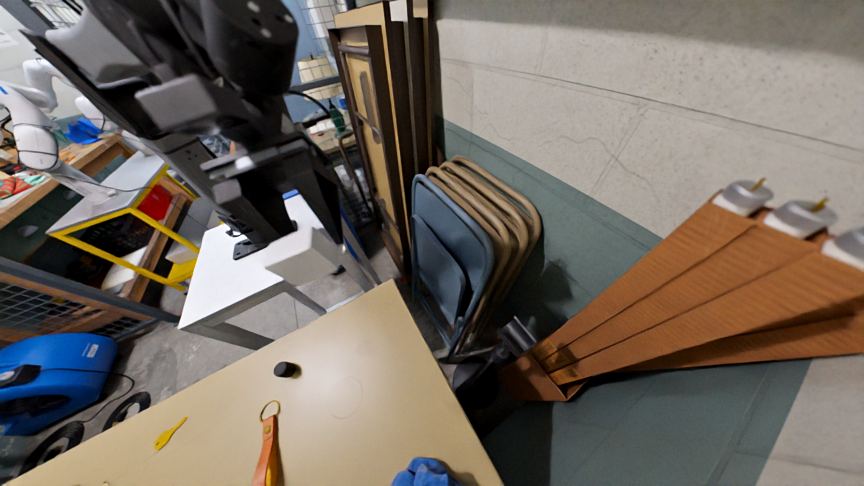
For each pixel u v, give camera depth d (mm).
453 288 733
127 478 290
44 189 1120
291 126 215
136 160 1483
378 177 1182
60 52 215
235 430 323
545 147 435
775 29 168
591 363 401
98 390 1085
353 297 1309
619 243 387
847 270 121
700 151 243
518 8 348
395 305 446
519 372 764
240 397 353
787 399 188
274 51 153
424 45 576
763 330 220
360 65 745
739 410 214
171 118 125
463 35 478
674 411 283
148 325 1339
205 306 475
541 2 315
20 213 991
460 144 709
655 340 263
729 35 189
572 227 468
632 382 440
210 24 136
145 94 118
